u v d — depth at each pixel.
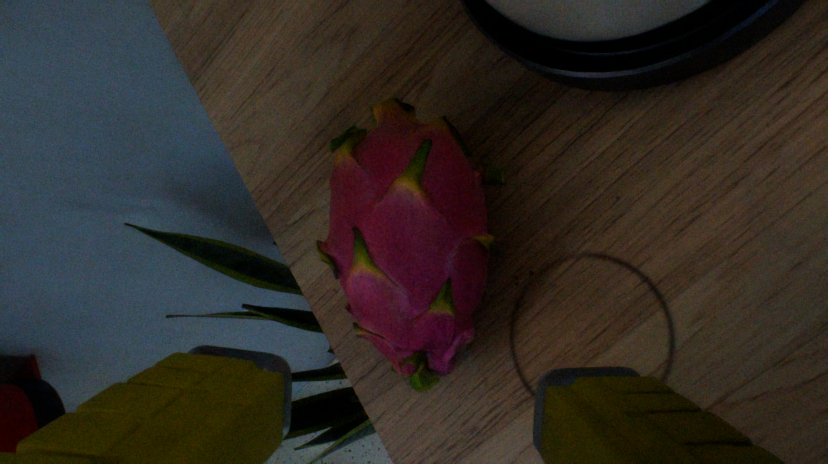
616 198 0.311
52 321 0.853
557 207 0.325
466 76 0.361
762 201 0.278
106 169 0.705
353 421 0.940
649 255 0.300
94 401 0.098
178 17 0.497
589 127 0.321
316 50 0.421
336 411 0.833
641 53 0.295
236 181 0.823
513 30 0.330
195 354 0.120
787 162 0.275
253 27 0.453
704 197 0.291
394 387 0.362
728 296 0.281
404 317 0.289
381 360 0.368
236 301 1.040
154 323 0.973
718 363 0.280
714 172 0.290
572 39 0.295
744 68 0.288
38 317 0.833
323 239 0.400
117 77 0.626
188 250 0.730
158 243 0.840
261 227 0.923
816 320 0.264
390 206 0.282
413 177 0.282
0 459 0.081
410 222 0.281
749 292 0.277
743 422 0.273
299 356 1.317
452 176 0.294
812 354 0.263
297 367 1.354
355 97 0.400
